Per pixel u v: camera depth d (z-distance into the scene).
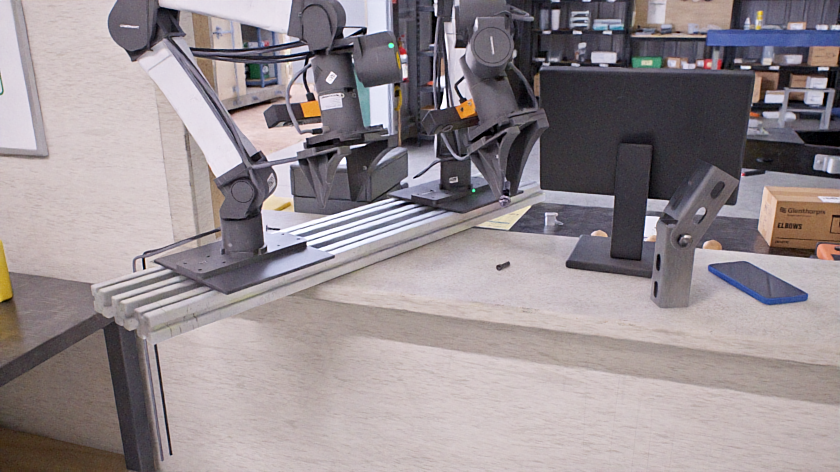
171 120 1.233
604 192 1.196
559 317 1.015
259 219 1.085
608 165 1.170
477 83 1.016
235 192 1.039
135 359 1.412
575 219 1.705
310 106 1.044
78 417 1.563
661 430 1.125
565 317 1.012
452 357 1.208
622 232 1.160
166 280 1.043
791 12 9.157
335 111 0.988
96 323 1.282
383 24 6.461
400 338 1.230
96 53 1.254
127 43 0.981
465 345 1.193
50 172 1.373
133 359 1.407
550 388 1.166
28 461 1.506
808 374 1.025
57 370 1.538
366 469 1.344
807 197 1.488
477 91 1.018
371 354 1.260
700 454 1.116
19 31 1.277
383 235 1.225
